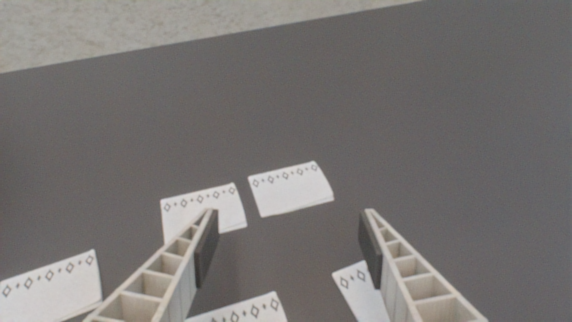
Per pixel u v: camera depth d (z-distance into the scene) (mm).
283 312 144
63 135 221
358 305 148
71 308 147
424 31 313
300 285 155
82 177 198
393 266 111
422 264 113
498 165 203
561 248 167
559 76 265
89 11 430
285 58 282
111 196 188
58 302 148
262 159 207
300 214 180
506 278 157
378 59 281
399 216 180
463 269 160
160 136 220
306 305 149
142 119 231
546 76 265
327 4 529
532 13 337
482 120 230
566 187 192
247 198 187
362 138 219
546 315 146
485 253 165
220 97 248
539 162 205
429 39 303
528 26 319
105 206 184
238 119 231
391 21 326
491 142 216
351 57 283
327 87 256
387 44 297
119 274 159
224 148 213
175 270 116
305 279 157
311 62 278
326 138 219
